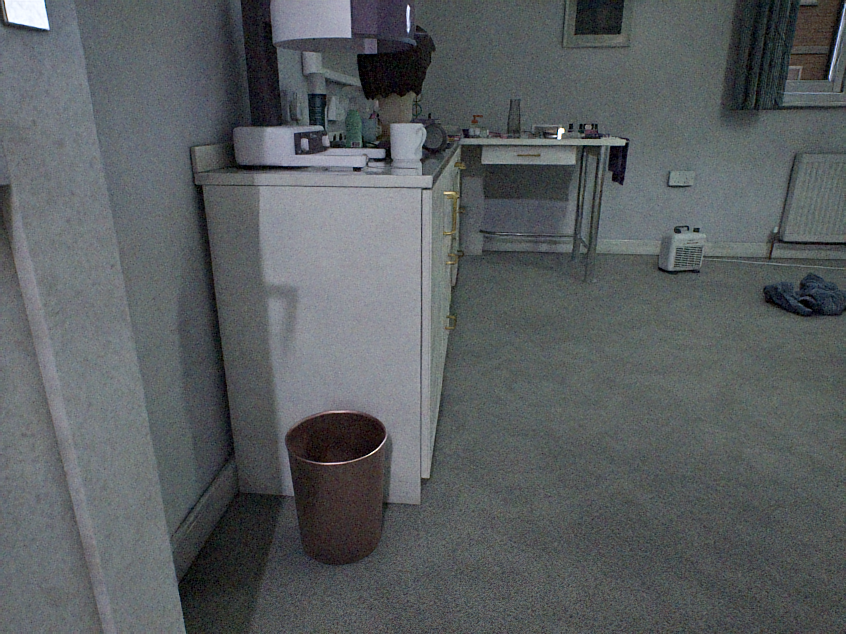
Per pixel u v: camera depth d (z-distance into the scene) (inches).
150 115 38.42
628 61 133.32
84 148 19.30
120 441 21.94
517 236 149.52
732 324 98.08
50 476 19.20
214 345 49.23
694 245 127.70
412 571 44.76
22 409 17.91
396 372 48.24
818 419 67.35
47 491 19.10
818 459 59.49
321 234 44.91
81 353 19.62
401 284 45.60
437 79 138.87
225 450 52.23
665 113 136.18
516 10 132.21
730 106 134.25
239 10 51.89
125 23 35.37
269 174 43.80
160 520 24.93
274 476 53.10
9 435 17.46
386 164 52.38
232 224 45.39
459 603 41.83
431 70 138.34
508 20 133.06
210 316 48.28
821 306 100.81
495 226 149.25
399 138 55.41
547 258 143.34
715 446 61.80
